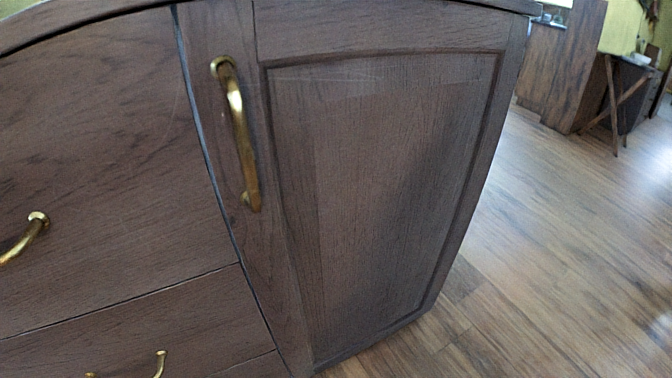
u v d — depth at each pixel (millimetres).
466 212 550
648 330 696
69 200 178
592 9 1479
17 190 146
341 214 359
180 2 155
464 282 980
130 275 245
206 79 194
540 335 779
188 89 208
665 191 1448
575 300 868
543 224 1216
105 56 146
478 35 305
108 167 186
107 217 204
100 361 279
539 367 691
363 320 595
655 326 699
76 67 138
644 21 2202
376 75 276
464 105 365
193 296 306
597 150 1909
